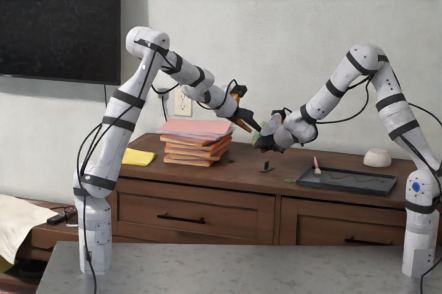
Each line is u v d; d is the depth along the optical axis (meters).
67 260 2.659
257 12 3.315
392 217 2.875
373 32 3.203
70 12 3.420
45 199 3.821
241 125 3.040
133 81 2.484
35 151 3.770
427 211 2.512
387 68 2.635
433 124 3.227
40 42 3.495
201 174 3.071
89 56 3.446
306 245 3.002
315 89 3.328
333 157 3.296
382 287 2.515
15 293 3.718
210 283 2.530
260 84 3.388
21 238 3.500
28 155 3.787
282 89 3.367
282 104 3.383
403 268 2.611
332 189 2.942
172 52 2.652
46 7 3.446
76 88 3.629
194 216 3.099
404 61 3.198
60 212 3.679
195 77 2.721
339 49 3.259
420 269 2.575
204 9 3.373
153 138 3.497
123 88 2.490
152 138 3.496
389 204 2.853
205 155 3.148
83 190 2.488
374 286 2.522
